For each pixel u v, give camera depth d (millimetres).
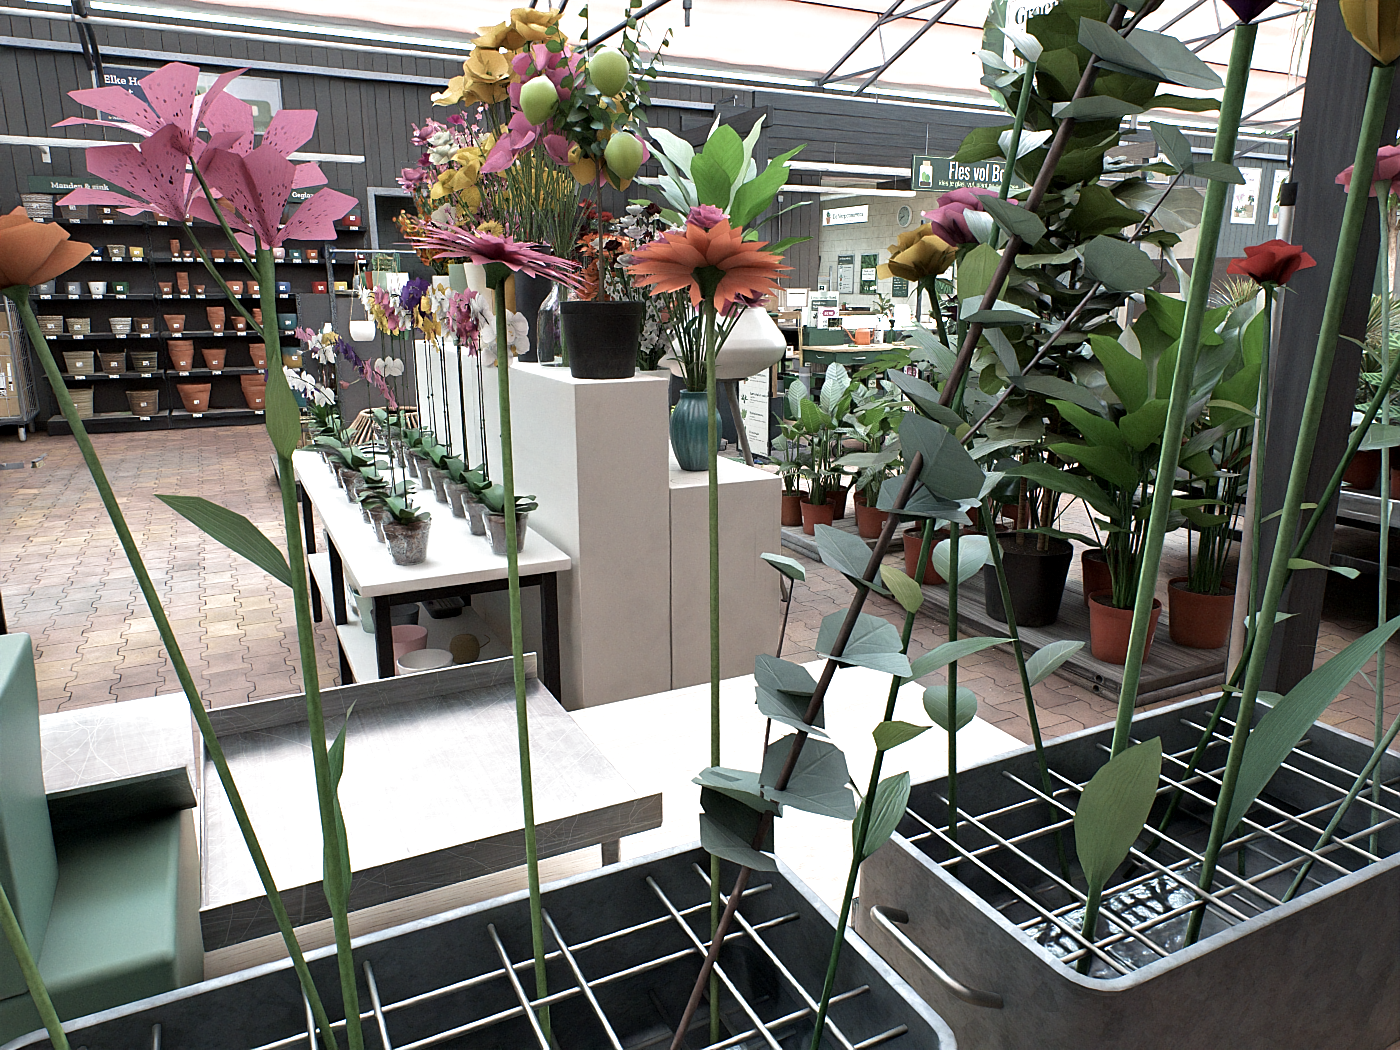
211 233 9535
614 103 2255
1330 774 739
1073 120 269
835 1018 519
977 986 540
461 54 10280
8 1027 469
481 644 2961
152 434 9049
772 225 12384
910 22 11402
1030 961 500
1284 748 503
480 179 2993
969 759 999
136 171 336
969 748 1023
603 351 2357
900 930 554
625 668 2519
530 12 2619
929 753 1012
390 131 10123
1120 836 467
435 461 2992
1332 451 1948
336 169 9979
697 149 9962
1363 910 567
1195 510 3207
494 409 2964
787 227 12488
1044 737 3007
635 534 2450
